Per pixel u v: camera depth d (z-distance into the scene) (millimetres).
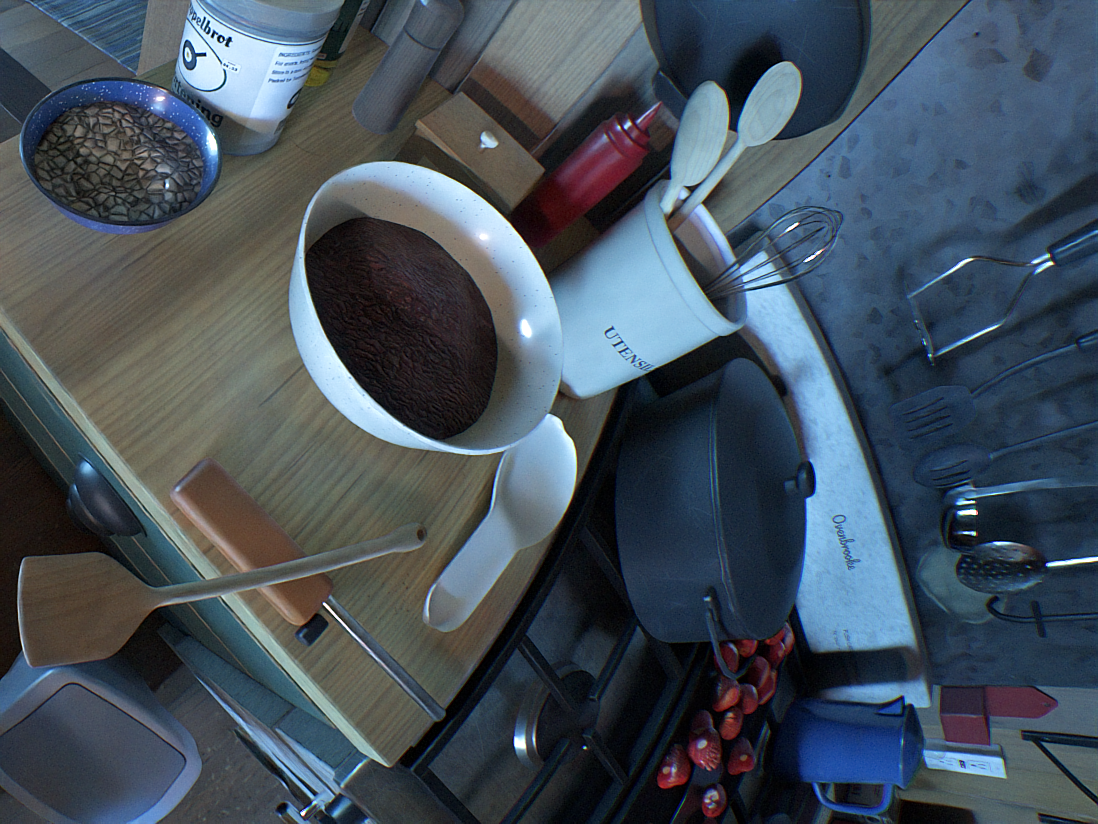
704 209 252
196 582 256
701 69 243
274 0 334
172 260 418
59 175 418
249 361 377
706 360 323
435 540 310
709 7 206
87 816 525
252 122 435
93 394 363
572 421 349
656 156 357
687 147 203
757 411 207
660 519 249
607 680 232
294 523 320
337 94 530
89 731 548
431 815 229
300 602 276
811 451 192
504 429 271
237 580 259
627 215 289
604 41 354
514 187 368
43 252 418
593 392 337
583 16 361
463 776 242
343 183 347
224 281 410
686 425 258
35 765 552
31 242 422
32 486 1179
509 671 283
